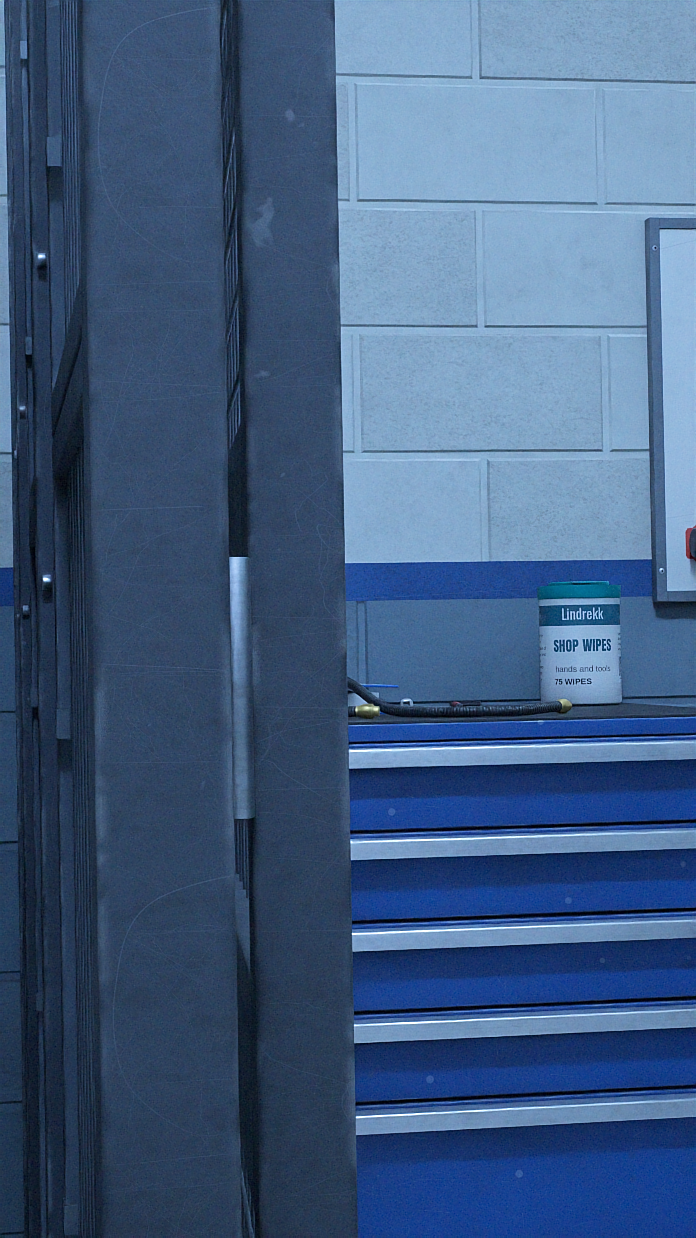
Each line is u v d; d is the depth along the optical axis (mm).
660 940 2953
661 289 3623
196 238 815
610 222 3637
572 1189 2928
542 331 3619
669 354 3623
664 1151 2949
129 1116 805
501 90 3612
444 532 3583
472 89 3604
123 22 812
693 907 2962
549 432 3614
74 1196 1704
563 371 3619
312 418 871
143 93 813
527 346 3611
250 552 868
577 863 2937
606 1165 2936
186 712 811
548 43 3626
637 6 3651
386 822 2898
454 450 3589
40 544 1743
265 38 872
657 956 2952
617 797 2948
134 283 811
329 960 867
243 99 871
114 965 805
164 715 809
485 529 3598
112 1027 804
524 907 2925
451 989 2907
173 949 808
